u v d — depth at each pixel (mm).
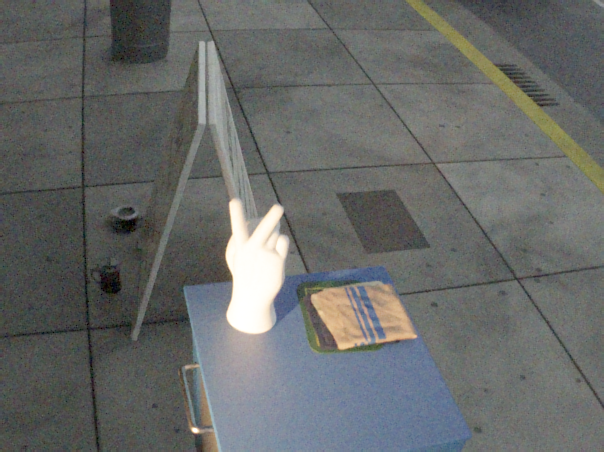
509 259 3031
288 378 1111
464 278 2897
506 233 3185
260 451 993
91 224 2928
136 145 3463
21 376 2234
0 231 2823
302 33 4862
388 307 1244
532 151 3846
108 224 2940
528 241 3153
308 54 4569
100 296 2590
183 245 2883
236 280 1148
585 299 2861
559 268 3016
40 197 3041
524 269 2985
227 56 4422
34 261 2701
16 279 2605
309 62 4465
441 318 2690
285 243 1106
